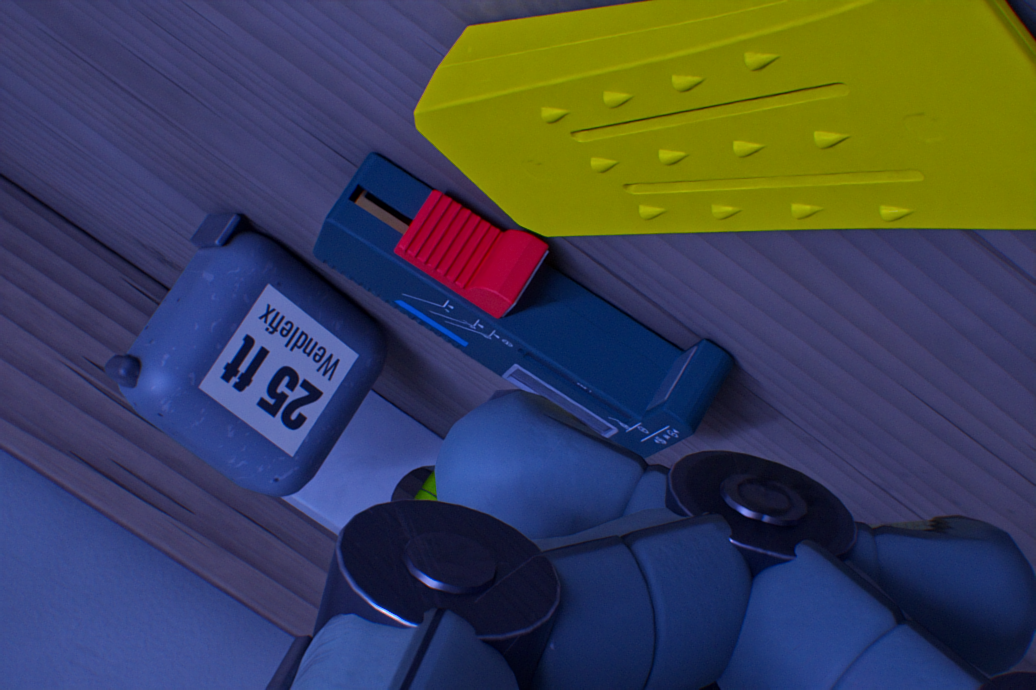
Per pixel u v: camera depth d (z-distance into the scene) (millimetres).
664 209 351
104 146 610
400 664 128
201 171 574
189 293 582
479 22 370
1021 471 424
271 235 595
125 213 677
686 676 152
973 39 266
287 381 589
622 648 145
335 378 598
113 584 751
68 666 742
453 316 477
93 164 639
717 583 152
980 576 163
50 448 727
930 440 438
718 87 306
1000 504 450
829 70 287
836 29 277
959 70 273
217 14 446
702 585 151
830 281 388
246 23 440
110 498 733
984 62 269
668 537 151
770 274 402
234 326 578
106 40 510
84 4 493
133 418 739
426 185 472
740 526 157
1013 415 398
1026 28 270
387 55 411
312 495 698
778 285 405
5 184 730
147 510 738
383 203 490
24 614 738
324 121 472
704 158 328
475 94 349
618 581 146
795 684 150
